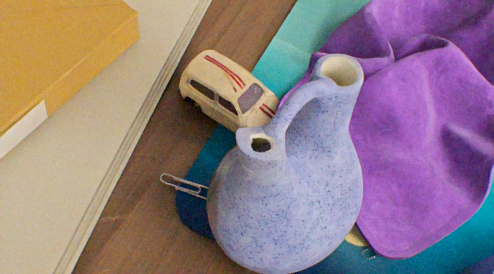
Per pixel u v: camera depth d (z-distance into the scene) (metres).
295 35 0.646
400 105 0.589
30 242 0.548
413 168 0.582
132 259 0.555
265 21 0.653
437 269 0.560
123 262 0.554
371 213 0.572
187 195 0.578
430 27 0.649
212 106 0.590
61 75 0.580
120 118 0.597
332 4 0.662
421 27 0.649
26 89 0.573
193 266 0.555
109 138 0.588
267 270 0.517
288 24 0.651
